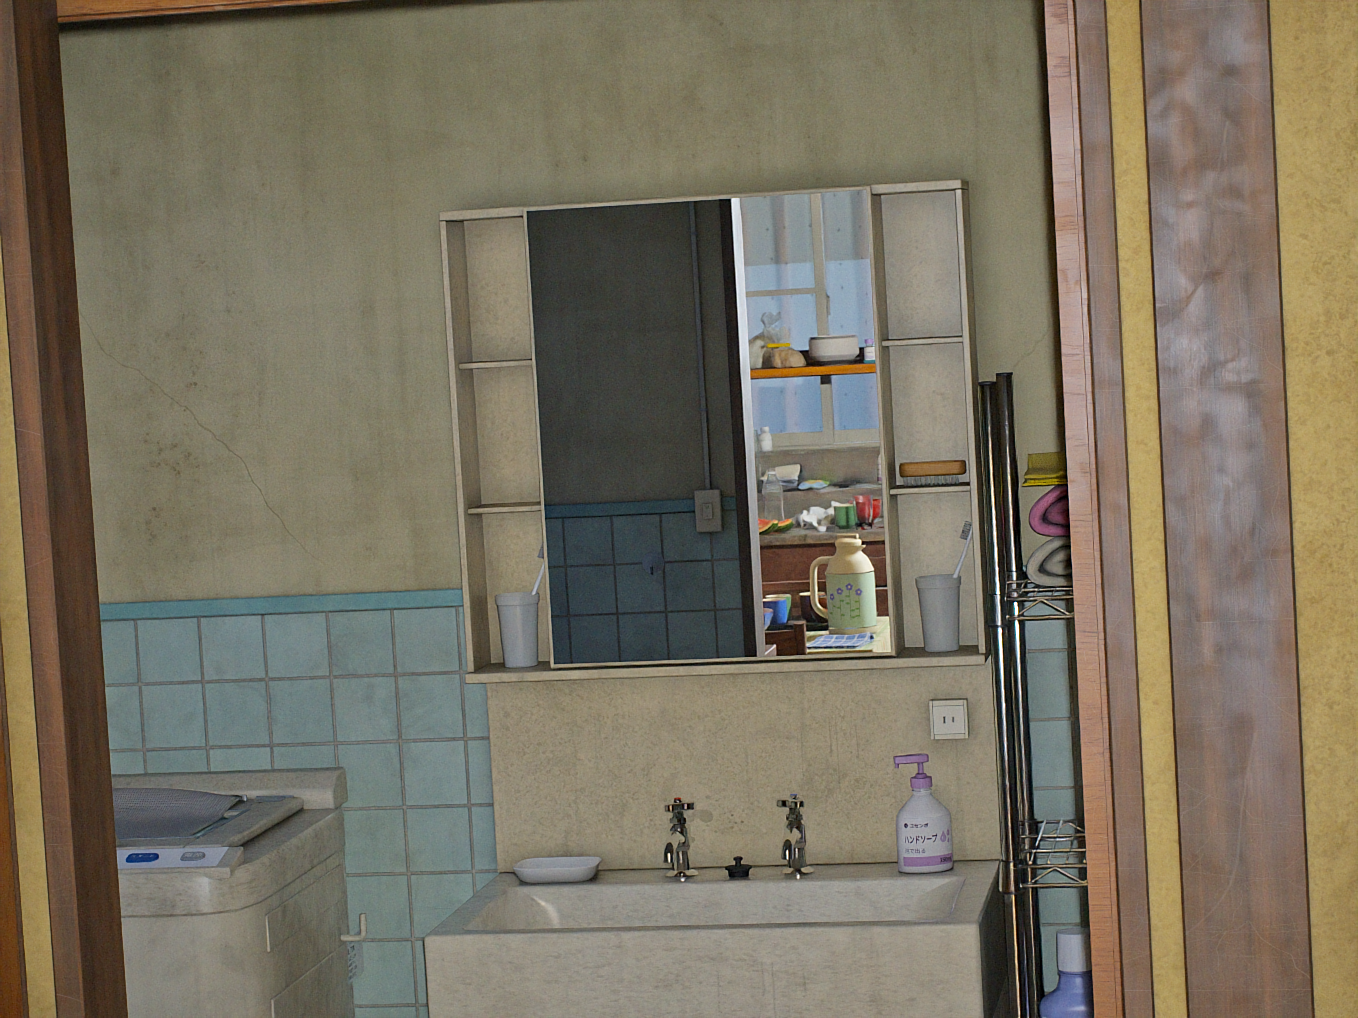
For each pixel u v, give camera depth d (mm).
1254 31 2662
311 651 5148
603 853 5076
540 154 5023
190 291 5135
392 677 5129
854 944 4539
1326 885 2712
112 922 2985
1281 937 2716
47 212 2903
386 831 5151
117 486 5181
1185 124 2677
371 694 5137
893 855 4998
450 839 5134
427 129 5050
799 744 5010
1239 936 2722
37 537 2875
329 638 5144
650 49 4981
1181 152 2679
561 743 5074
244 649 5167
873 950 4535
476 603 5007
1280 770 2705
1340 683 2697
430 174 5055
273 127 5092
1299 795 2704
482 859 5128
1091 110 2690
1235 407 2688
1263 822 2711
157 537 5177
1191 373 2692
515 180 5033
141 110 5126
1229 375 2687
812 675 4998
